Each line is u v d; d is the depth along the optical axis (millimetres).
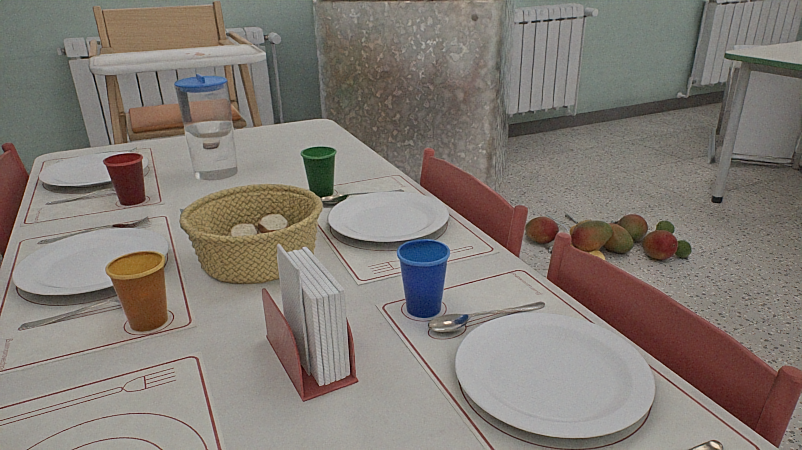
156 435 667
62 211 1246
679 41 3944
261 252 929
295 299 719
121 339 833
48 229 1172
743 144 3085
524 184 2955
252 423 682
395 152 2507
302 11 2907
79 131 2713
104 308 906
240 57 1696
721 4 3806
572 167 3159
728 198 2737
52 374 772
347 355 733
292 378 739
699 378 748
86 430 678
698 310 1927
